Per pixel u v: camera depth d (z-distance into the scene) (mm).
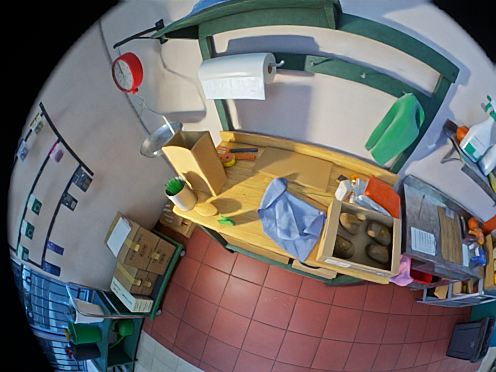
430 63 166
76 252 601
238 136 823
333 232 529
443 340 842
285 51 392
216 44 388
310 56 364
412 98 282
